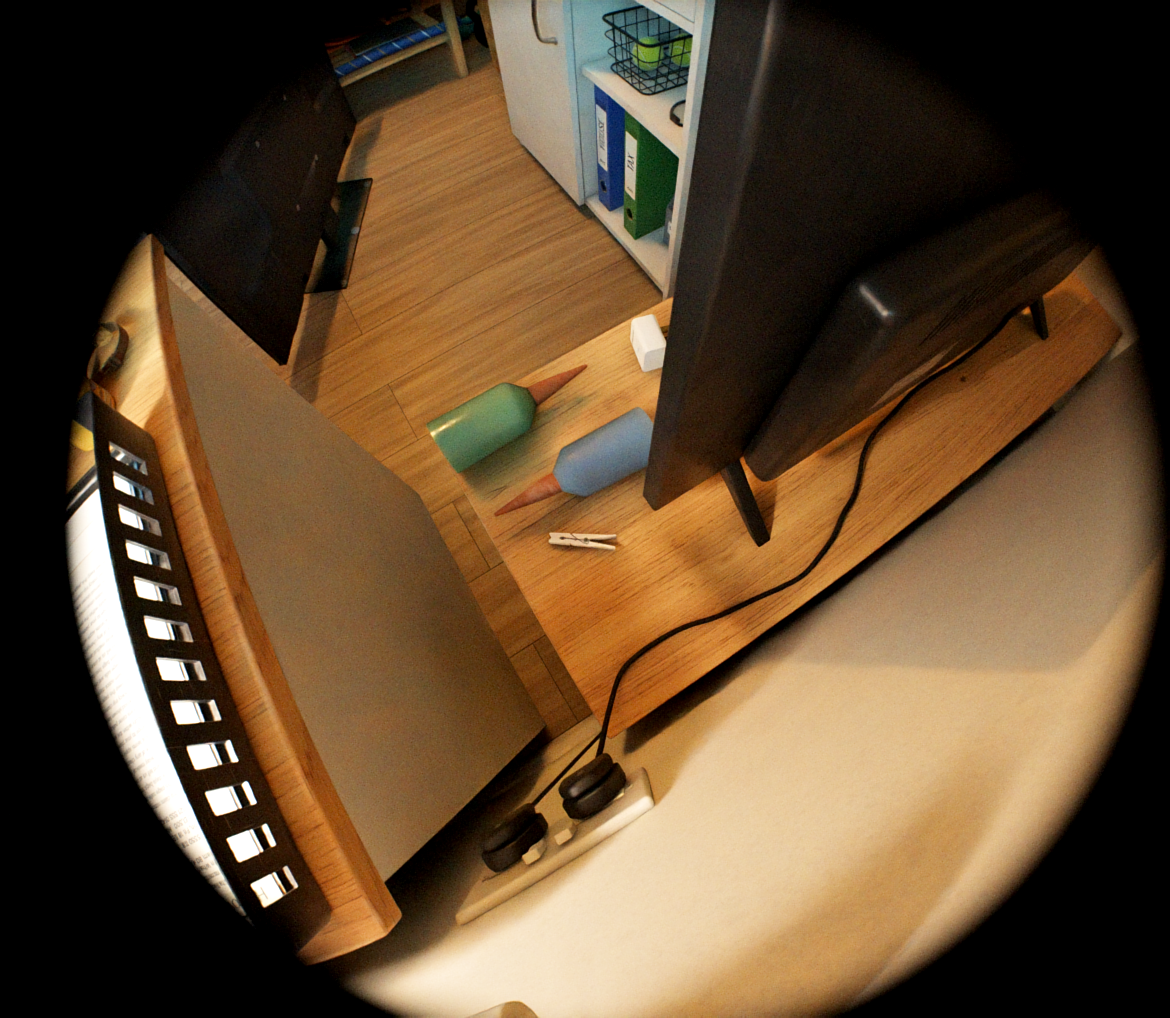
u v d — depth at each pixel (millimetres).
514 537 522
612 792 319
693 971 124
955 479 541
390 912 230
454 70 1531
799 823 171
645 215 1137
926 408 567
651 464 384
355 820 272
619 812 288
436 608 703
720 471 496
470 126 1424
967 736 151
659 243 1191
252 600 286
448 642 663
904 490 537
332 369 1159
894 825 134
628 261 1248
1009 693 155
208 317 460
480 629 881
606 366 583
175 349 339
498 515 502
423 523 941
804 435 352
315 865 224
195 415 349
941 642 240
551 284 1227
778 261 187
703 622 490
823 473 543
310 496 495
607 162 1087
